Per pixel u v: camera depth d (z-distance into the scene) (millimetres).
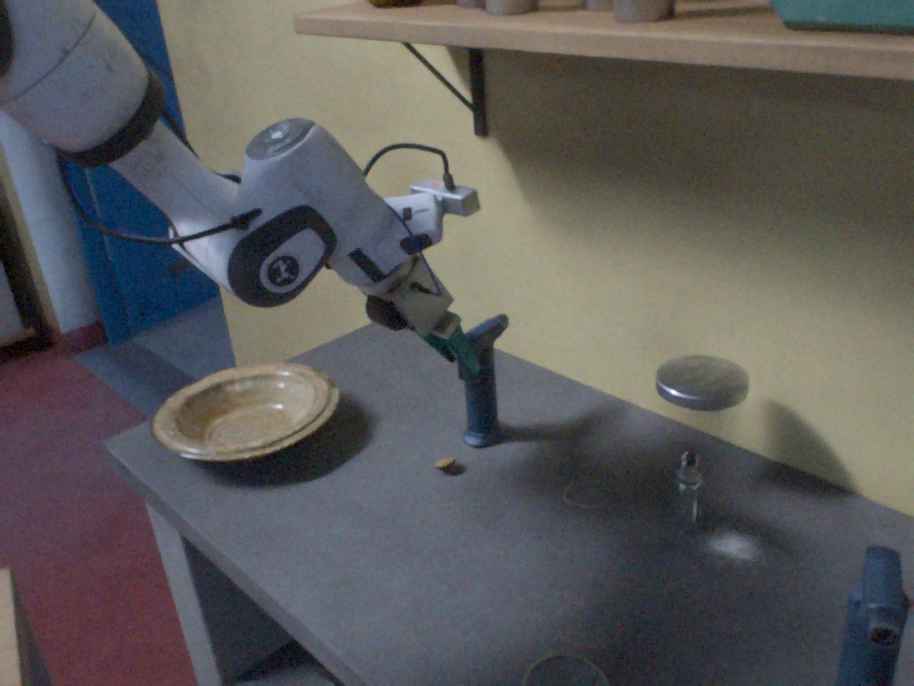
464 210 951
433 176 1336
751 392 1044
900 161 823
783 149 904
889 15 607
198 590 1238
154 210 3355
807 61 630
